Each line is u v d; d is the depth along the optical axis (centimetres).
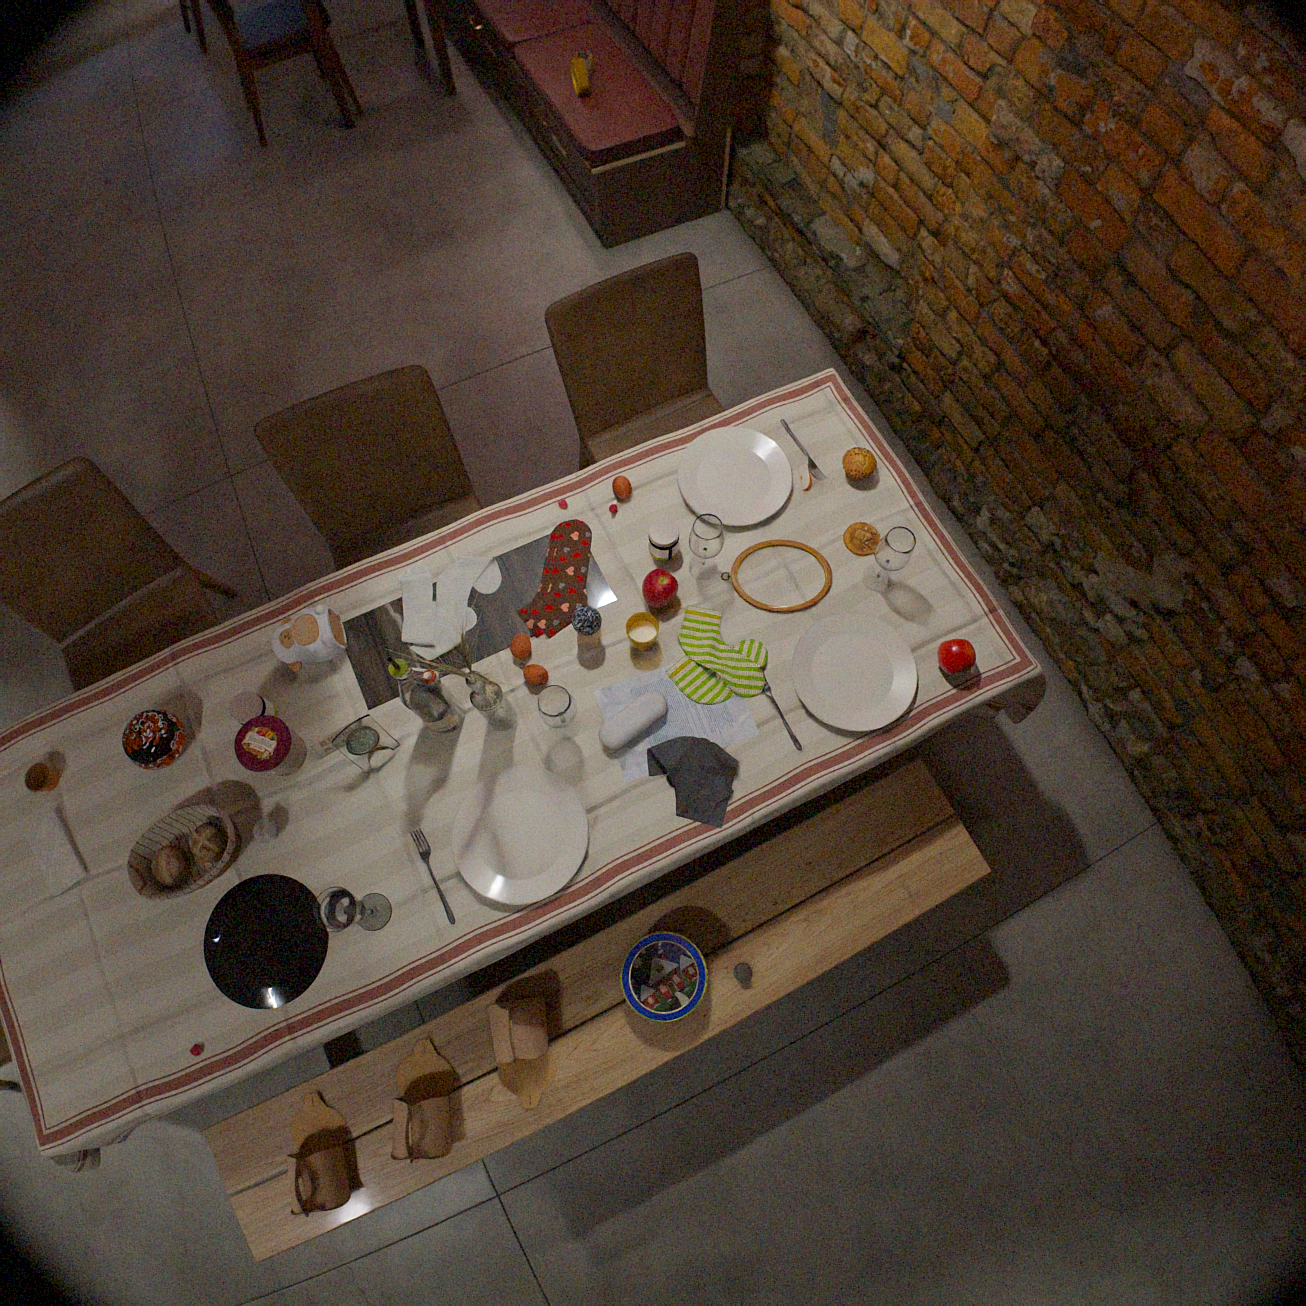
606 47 280.9
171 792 153.3
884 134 226.5
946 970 215.0
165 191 315.7
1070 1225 191.6
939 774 234.0
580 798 154.9
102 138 331.4
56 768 154.2
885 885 179.4
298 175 317.7
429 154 322.0
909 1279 187.4
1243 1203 191.9
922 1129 200.6
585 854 151.2
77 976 140.3
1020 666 165.8
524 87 287.3
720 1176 196.2
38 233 308.8
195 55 353.8
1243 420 149.7
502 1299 184.3
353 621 166.5
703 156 281.9
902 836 183.2
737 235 306.8
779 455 180.8
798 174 279.0
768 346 287.4
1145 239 153.4
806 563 173.6
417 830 152.2
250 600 248.9
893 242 249.1
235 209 310.7
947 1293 186.0
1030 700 170.5
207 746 156.8
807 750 159.1
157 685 160.8
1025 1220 192.3
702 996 162.6
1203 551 176.6
